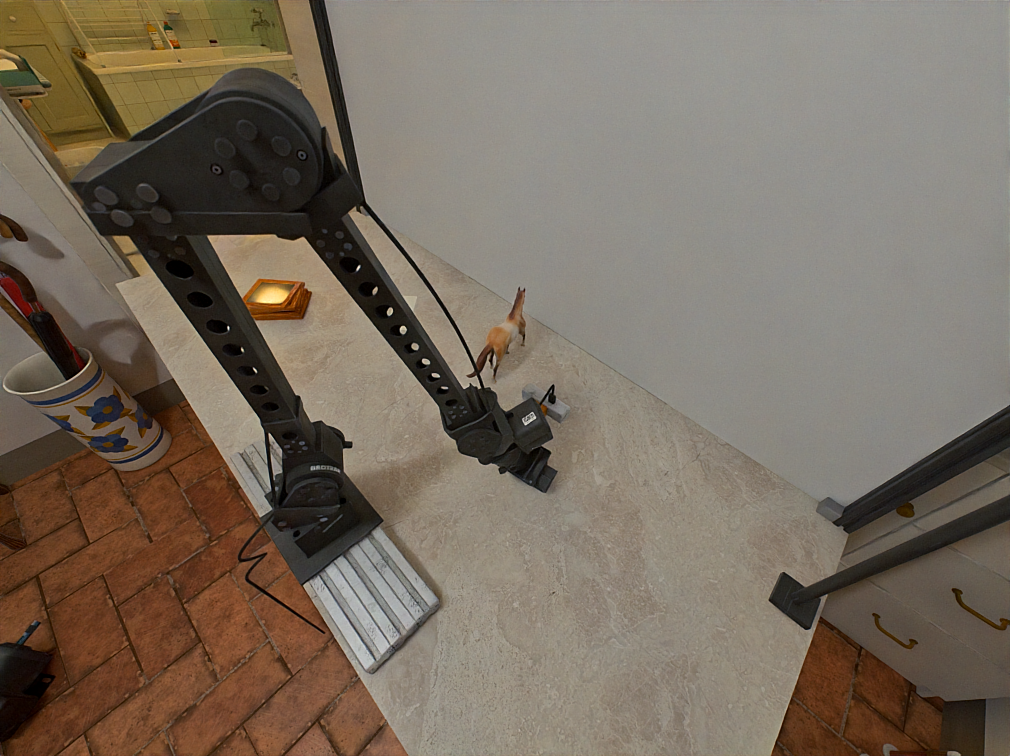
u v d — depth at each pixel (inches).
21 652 38.98
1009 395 19.62
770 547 27.21
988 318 18.80
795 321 24.75
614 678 21.63
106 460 55.93
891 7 16.28
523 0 26.56
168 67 136.76
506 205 37.15
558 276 37.05
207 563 50.40
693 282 28.13
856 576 20.46
